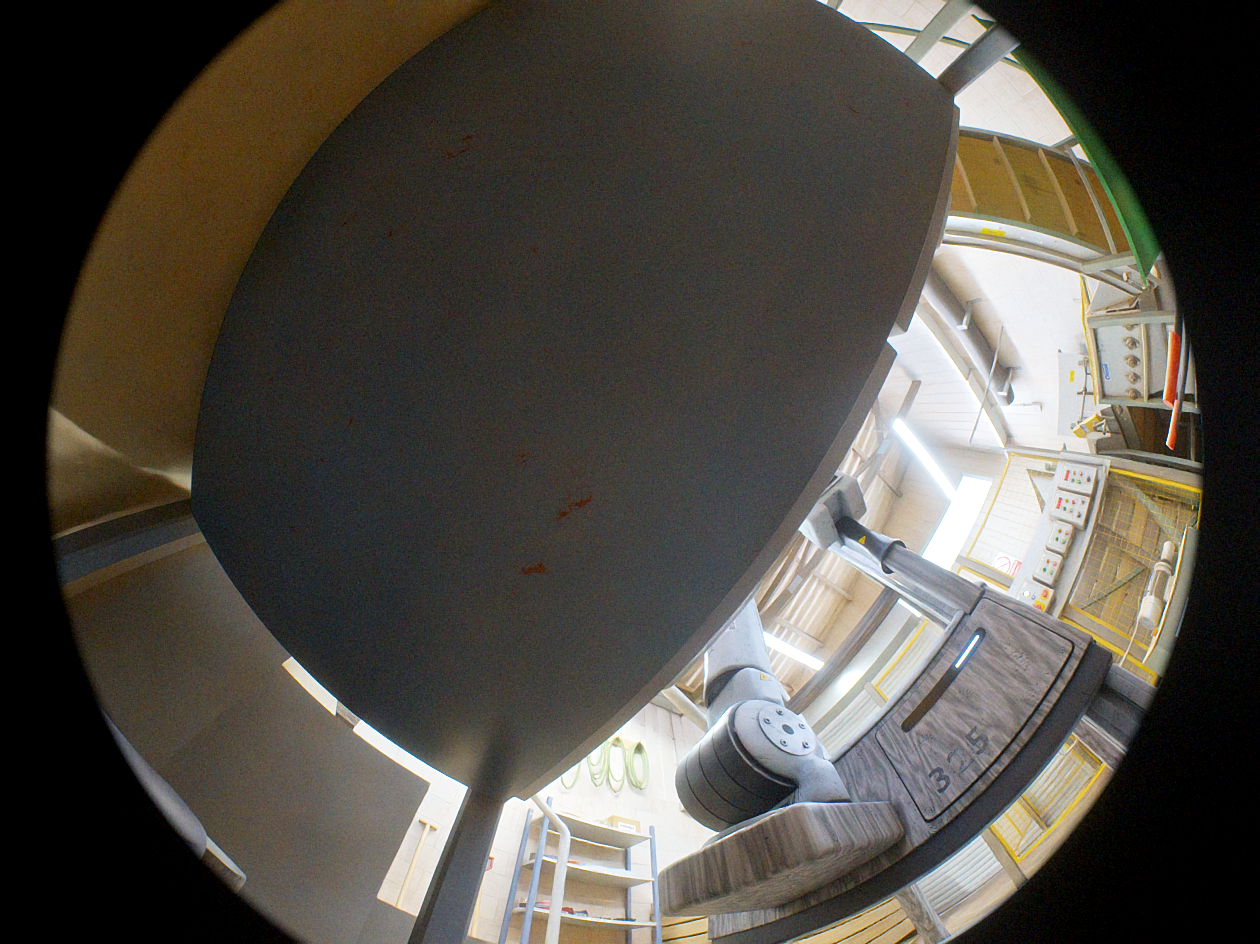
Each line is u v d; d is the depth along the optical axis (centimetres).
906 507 431.1
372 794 18.6
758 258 15.1
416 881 66.4
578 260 15.2
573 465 16.5
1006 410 226.9
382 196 14.3
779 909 10.4
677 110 13.7
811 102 13.1
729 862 11.4
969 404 281.5
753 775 19.5
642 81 13.2
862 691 314.6
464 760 19.5
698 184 14.5
